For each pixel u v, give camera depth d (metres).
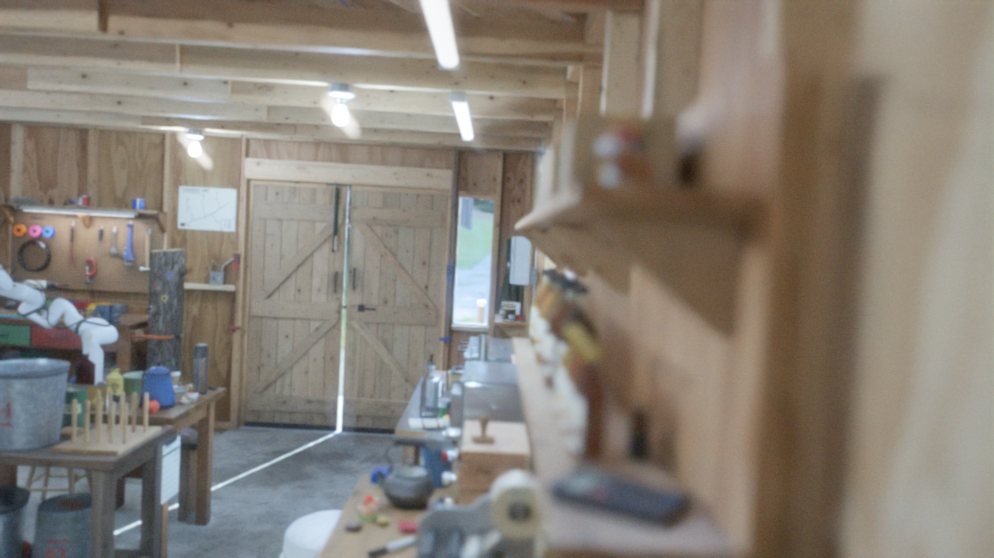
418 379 6.060
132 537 3.837
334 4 5.056
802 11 0.764
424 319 6.017
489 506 1.600
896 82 0.684
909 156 0.656
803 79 0.767
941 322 0.596
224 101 3.824
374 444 5.773
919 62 0.648
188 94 3.772
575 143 0.940
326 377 6.054
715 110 0.911
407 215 5.974
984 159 0.554
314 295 6.020
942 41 0.616
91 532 2.877
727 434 0.799
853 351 0.737
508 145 5.073
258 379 6.052
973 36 0.576
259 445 5.576
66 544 2.935
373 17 2.567
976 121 0.566
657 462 1.032
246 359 6.027
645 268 0.785
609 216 0.782
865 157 0.734
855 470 0.720
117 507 4.196
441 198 5.987
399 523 1.900
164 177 5.865
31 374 2.873
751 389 0.734
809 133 0.770
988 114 0.553
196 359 3.873
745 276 0.770
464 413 2.353
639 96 1.957
